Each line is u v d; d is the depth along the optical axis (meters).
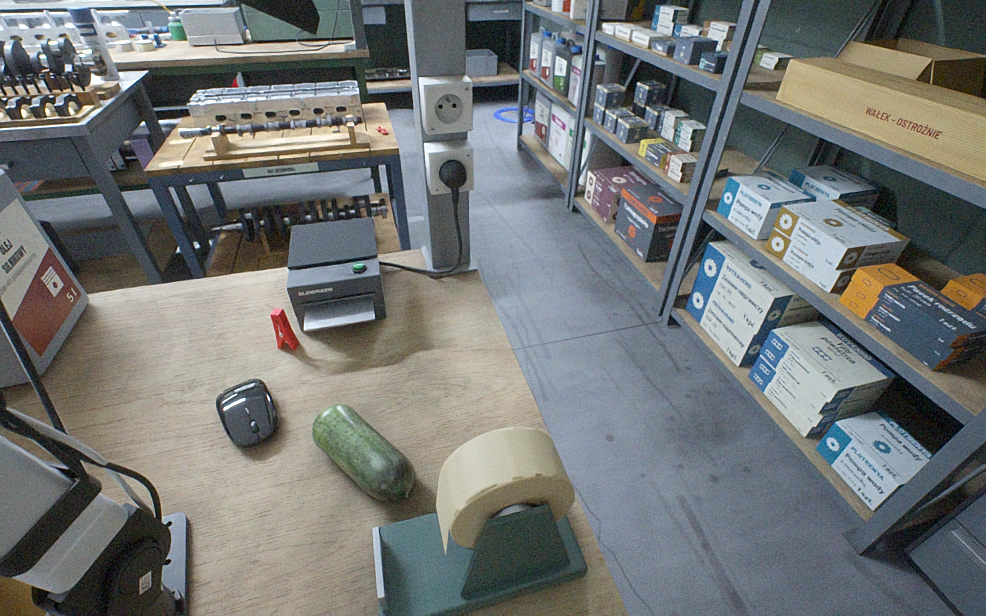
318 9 2.221
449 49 0.629
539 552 0.402
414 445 0.558
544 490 0.363
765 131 1.981
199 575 0.445
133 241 1.706
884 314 1.148
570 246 2.491
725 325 1.715
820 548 1.290
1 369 0.596
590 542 0.472
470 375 0.645
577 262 2.374
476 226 2.649
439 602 0.410
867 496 1.279
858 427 1.327
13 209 0.622
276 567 0.451
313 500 0.504
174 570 0.439
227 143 1.755
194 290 0.789
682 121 2.105
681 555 1.273
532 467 0.355
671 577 1.230
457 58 0.638
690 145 2.064
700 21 2.242
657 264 2.188
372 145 1.822
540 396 1.698
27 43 2.115
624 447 1.535
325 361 0.664
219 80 2.188
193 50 2.115
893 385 1.631
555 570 0.431
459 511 0.350
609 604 0.429
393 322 0.730
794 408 1.472
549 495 0.370
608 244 2.510
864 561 1.264
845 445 1.320
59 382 0.630
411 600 0.411
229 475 0.526
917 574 1.240
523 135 3.513
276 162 1.720
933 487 1.065
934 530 1.147
